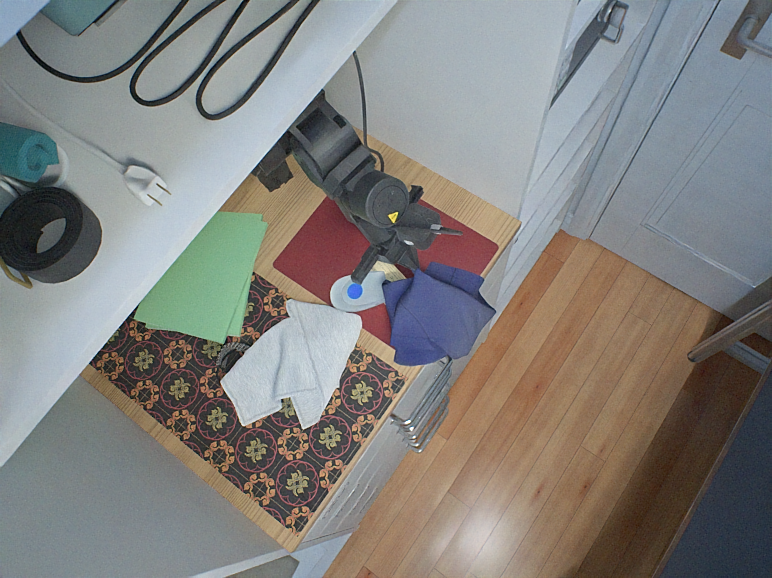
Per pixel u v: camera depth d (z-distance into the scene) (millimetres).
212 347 1030
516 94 777
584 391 1824
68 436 699
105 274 537
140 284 530
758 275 1602
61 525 483
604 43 1118
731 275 1664
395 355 991
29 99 615
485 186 1036
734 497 1018
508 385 1851
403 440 1441
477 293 1108
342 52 601
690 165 1421
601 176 1632
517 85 761
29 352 517
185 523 702
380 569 1706
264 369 980
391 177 709
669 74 1219
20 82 624
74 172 578
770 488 1018
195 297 1044
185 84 594
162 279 1062
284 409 982
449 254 1045
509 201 1028
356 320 998
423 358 973
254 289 1060
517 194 991
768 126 1187
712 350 1683
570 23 639
